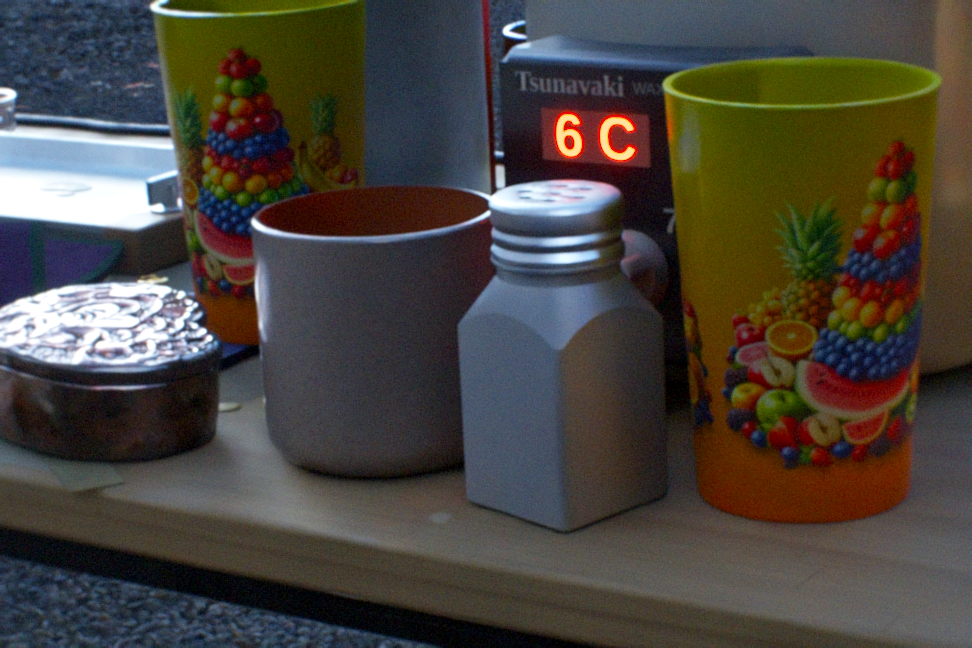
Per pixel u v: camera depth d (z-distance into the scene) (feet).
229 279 2.984
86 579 8.788
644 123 2.550
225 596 2.614
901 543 2.277
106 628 8.334
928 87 2.267
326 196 2.669
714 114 2.242
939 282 2.657
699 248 2.309
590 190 2.363
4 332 2.661
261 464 2.598
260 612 8.405
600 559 2.275
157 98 18.846
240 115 2.907
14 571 8.898
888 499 2.362
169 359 2.601
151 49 21.277
